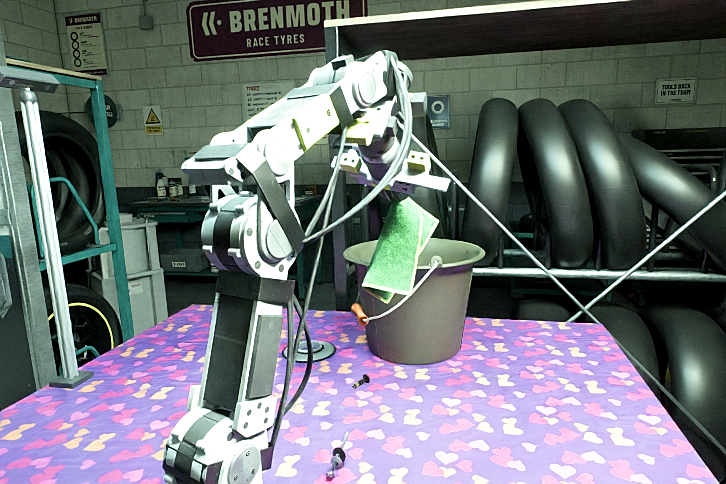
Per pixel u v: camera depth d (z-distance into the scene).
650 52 3.898
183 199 4.639
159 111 4.910
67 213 2.287
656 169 1.350
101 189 2.285
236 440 0.468
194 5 4.616
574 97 4.080
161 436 0.809
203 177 0.455
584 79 4.038
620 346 1.365
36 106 0.914
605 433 0.781
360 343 1.176
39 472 0.725
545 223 1.906
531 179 1.866
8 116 1.588
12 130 1.603
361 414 0.858
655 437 0.766
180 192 4.909
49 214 0.951
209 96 4.771
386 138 0.670
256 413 0.479
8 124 1.589
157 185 4.722
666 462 0.706
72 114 5.137
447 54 1.810
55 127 1.979
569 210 1.376
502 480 0.678
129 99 4.961
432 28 1.414
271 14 4.472
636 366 1.473
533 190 1.871
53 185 2.426
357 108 0.594
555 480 0.674
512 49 1.753
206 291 4.699
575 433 0.783
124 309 2.353
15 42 4.520
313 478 0.693
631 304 3.955
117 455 0.760
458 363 1.050
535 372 0.998
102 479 0.705
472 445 0.759
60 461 0.750
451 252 1.193
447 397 0.908
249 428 0.472
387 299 0.915
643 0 1.198
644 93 3.963
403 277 0.834
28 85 0.899
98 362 1.110
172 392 0.959
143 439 0.802
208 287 4.839
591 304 1.373
